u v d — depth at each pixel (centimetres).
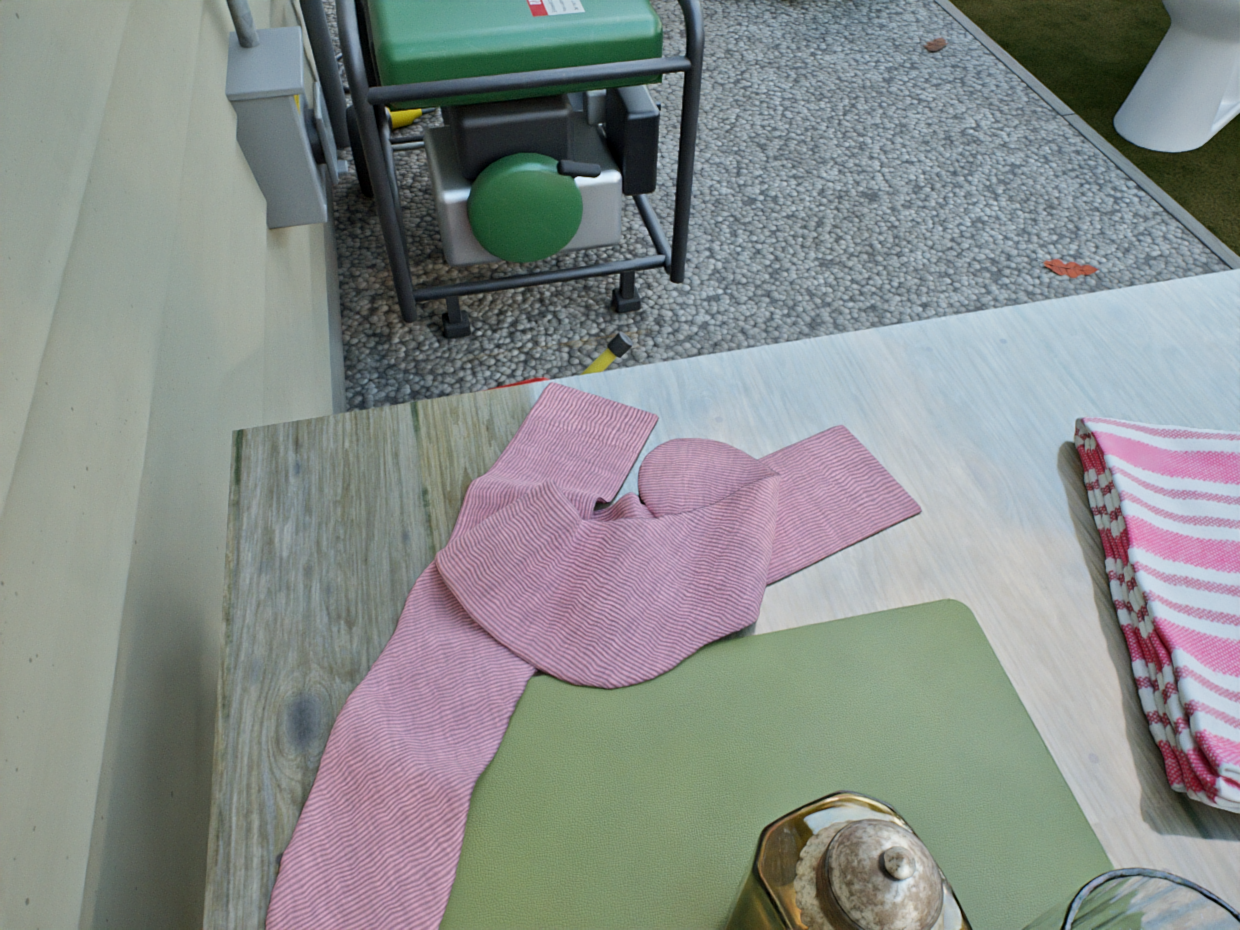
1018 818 38.3
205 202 82.9
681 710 41.3
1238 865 37.5
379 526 48.4
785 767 39.6
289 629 44.2
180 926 47.6
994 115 225.6
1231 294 61.9
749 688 42.1
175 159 73.7
